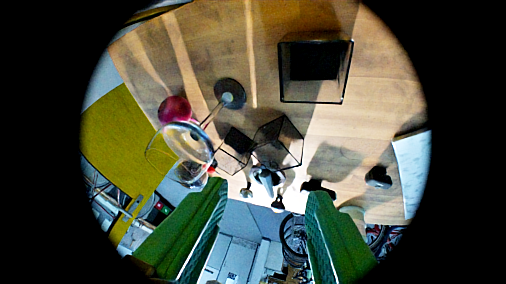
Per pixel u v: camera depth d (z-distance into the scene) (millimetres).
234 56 260
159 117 323
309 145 352
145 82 363
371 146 302
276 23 208
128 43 293
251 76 278
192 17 230
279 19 203
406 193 342
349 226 65
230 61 269
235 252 5177
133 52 308
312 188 414
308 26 199
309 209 96
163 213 4978
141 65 329
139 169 975
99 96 504
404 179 314
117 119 843
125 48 305
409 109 225
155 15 689
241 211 3255
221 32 237
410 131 250
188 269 55
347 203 473
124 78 374
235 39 240
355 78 226
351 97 249
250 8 202
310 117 301
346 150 329
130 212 894
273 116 325
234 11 210
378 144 293
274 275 5205
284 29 210
